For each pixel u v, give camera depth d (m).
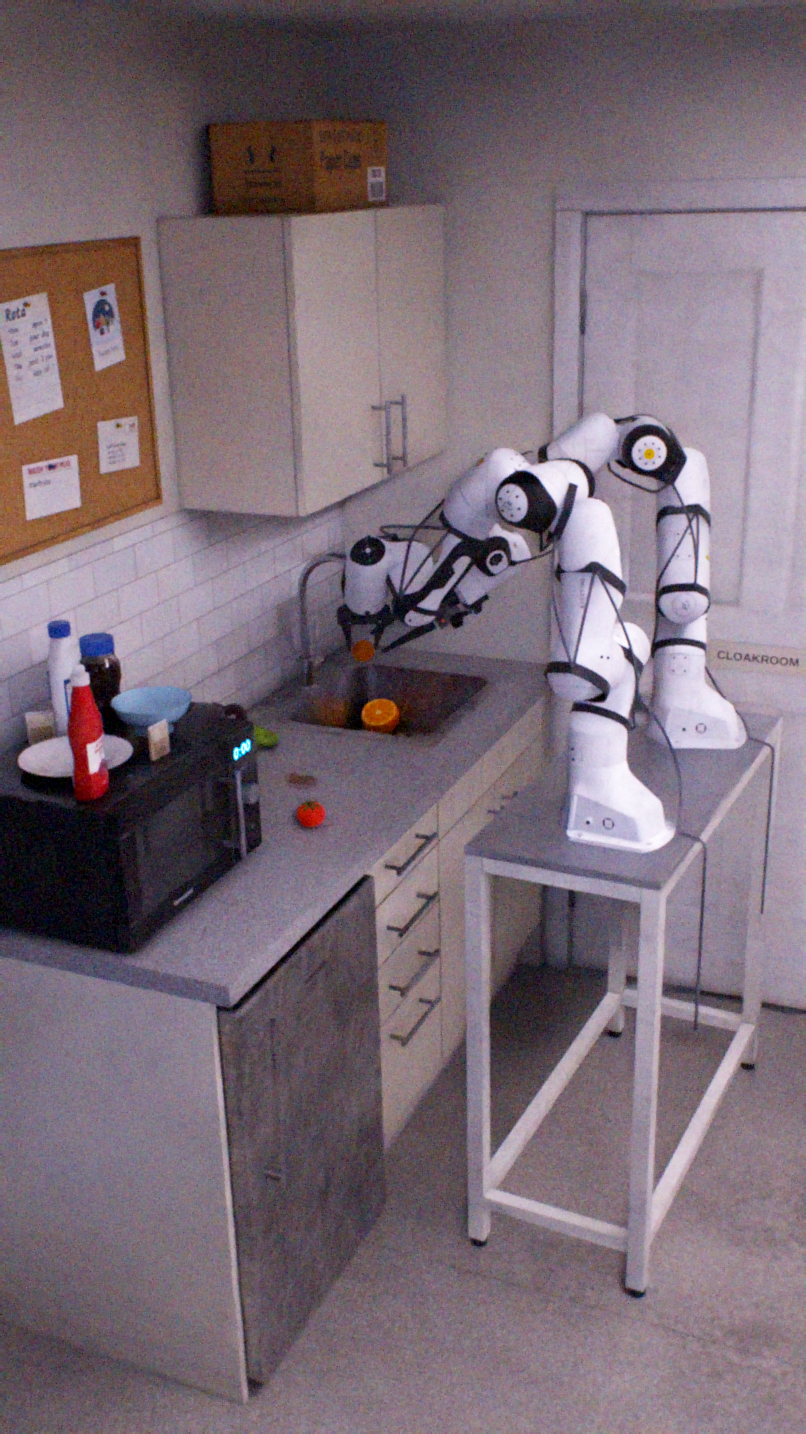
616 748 2.746
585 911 4.097
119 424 2.933
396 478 3.878
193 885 2.631
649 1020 2.720
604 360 3.542
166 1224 2.648
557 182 3.443
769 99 3.195
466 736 3.396
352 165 3.181
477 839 2.802
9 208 2.590
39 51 2.610
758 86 3.196
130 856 2.428
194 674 3.354
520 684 3.723
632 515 3.660
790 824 3.769
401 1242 3.138
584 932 4.122
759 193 3.254
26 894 2.526
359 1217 3.041
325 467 3.152
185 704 2.680
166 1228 2.652
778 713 3.677
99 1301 2.803
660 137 3.315
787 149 3.215
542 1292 2.987
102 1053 2.563
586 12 3.154
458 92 3.465
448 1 2.854
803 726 3.665
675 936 4.007
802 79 3.155
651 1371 2.784
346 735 3.421
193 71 3.057
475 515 2.771
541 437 3.674
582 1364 2.804
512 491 2.615
